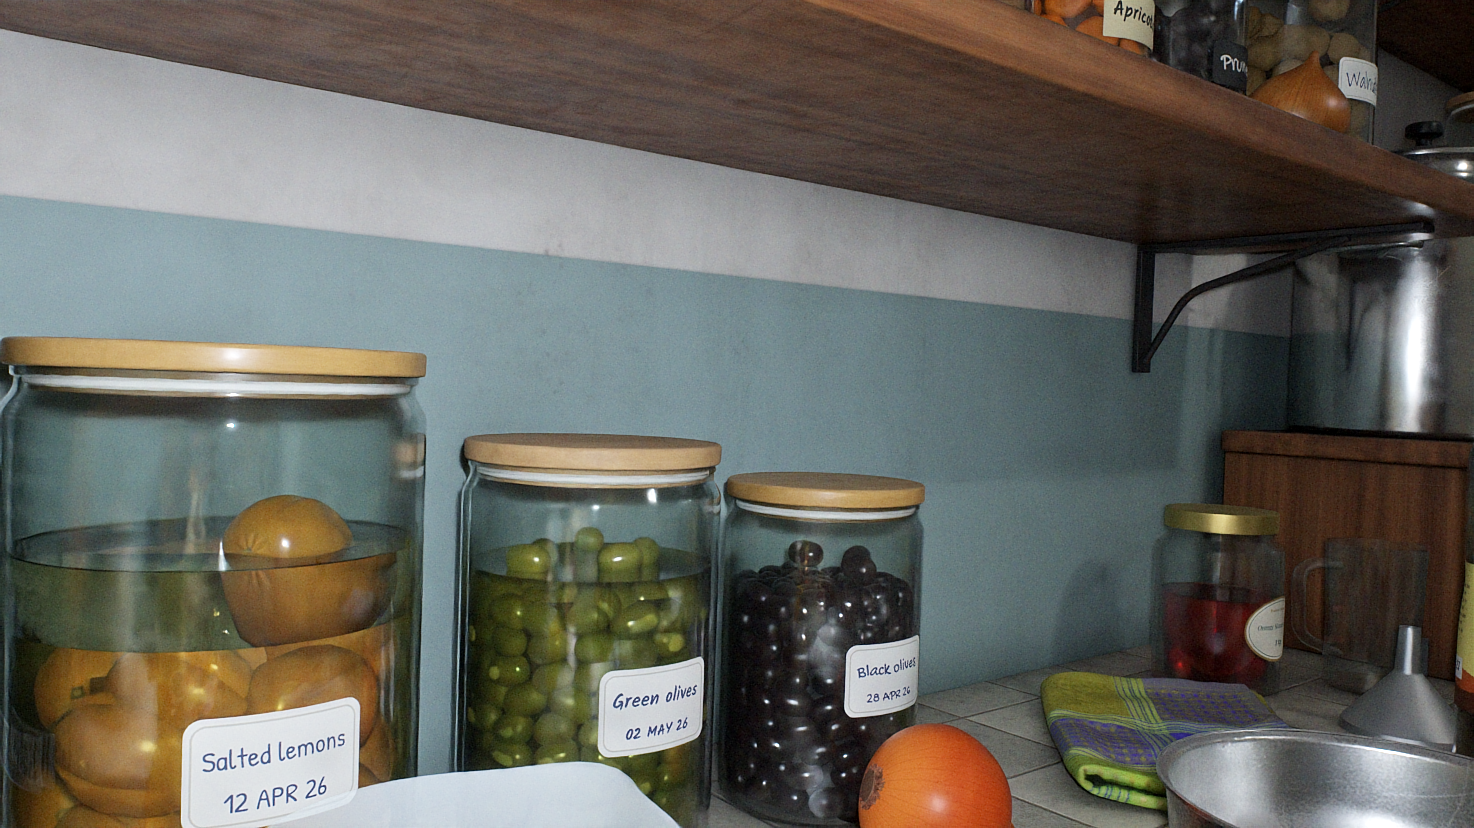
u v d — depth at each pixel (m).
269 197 0.561
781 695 0.616
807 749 0.613
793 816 0.630
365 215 0.592
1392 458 1.018
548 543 0.506
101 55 0.512
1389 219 0.860
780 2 0.416
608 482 0.509
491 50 0.490
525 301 0.653
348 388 0.410
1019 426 0.956
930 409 0.882
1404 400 1.036
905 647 0.626
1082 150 0.652
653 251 0.710
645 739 0.513
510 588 0.533
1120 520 1.061
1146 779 0.658
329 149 0.579
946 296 0.891
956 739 0.539
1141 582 1.089
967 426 0.912
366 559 0.416
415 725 0.455
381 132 0.596
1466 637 0.724
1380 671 0.922
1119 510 1.059
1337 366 1.081
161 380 0.376
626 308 0.698
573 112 0.601
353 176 0.587
